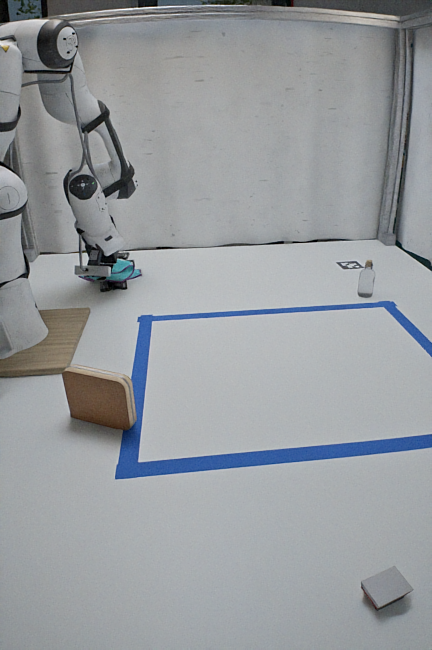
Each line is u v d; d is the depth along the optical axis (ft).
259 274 4.571
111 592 1.663
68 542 1.869
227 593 1.663
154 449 2.367
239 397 2.747
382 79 4.729
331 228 5.542
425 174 4.677
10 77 2.600
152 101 4.698
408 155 4.961
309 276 4.494
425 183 4.703
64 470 2.244
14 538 1.872
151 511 2.017
